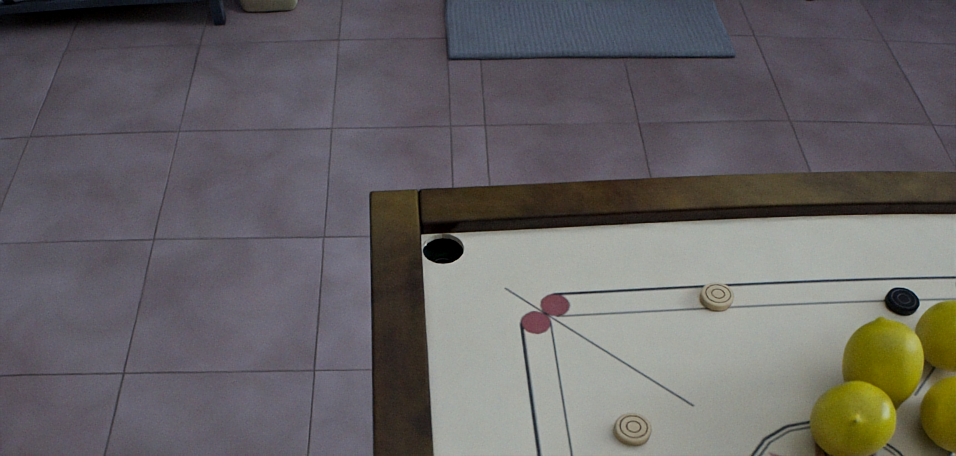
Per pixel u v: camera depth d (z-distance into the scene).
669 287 0.772
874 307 0.754
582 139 1.628
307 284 1.439
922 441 0.677
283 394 1.314
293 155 1.618
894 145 1.609
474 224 0.807
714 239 0.803
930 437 0.655
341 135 1.647
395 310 0.743
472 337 0.745
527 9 1.861
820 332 0.740
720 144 1.613
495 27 1.824
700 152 1.601
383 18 1.861
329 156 1.618
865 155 1.593
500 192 0.821
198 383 1.328
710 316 0.752
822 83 1.716
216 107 1.701
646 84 1.717
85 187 1.580
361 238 1.496
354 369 1.339
